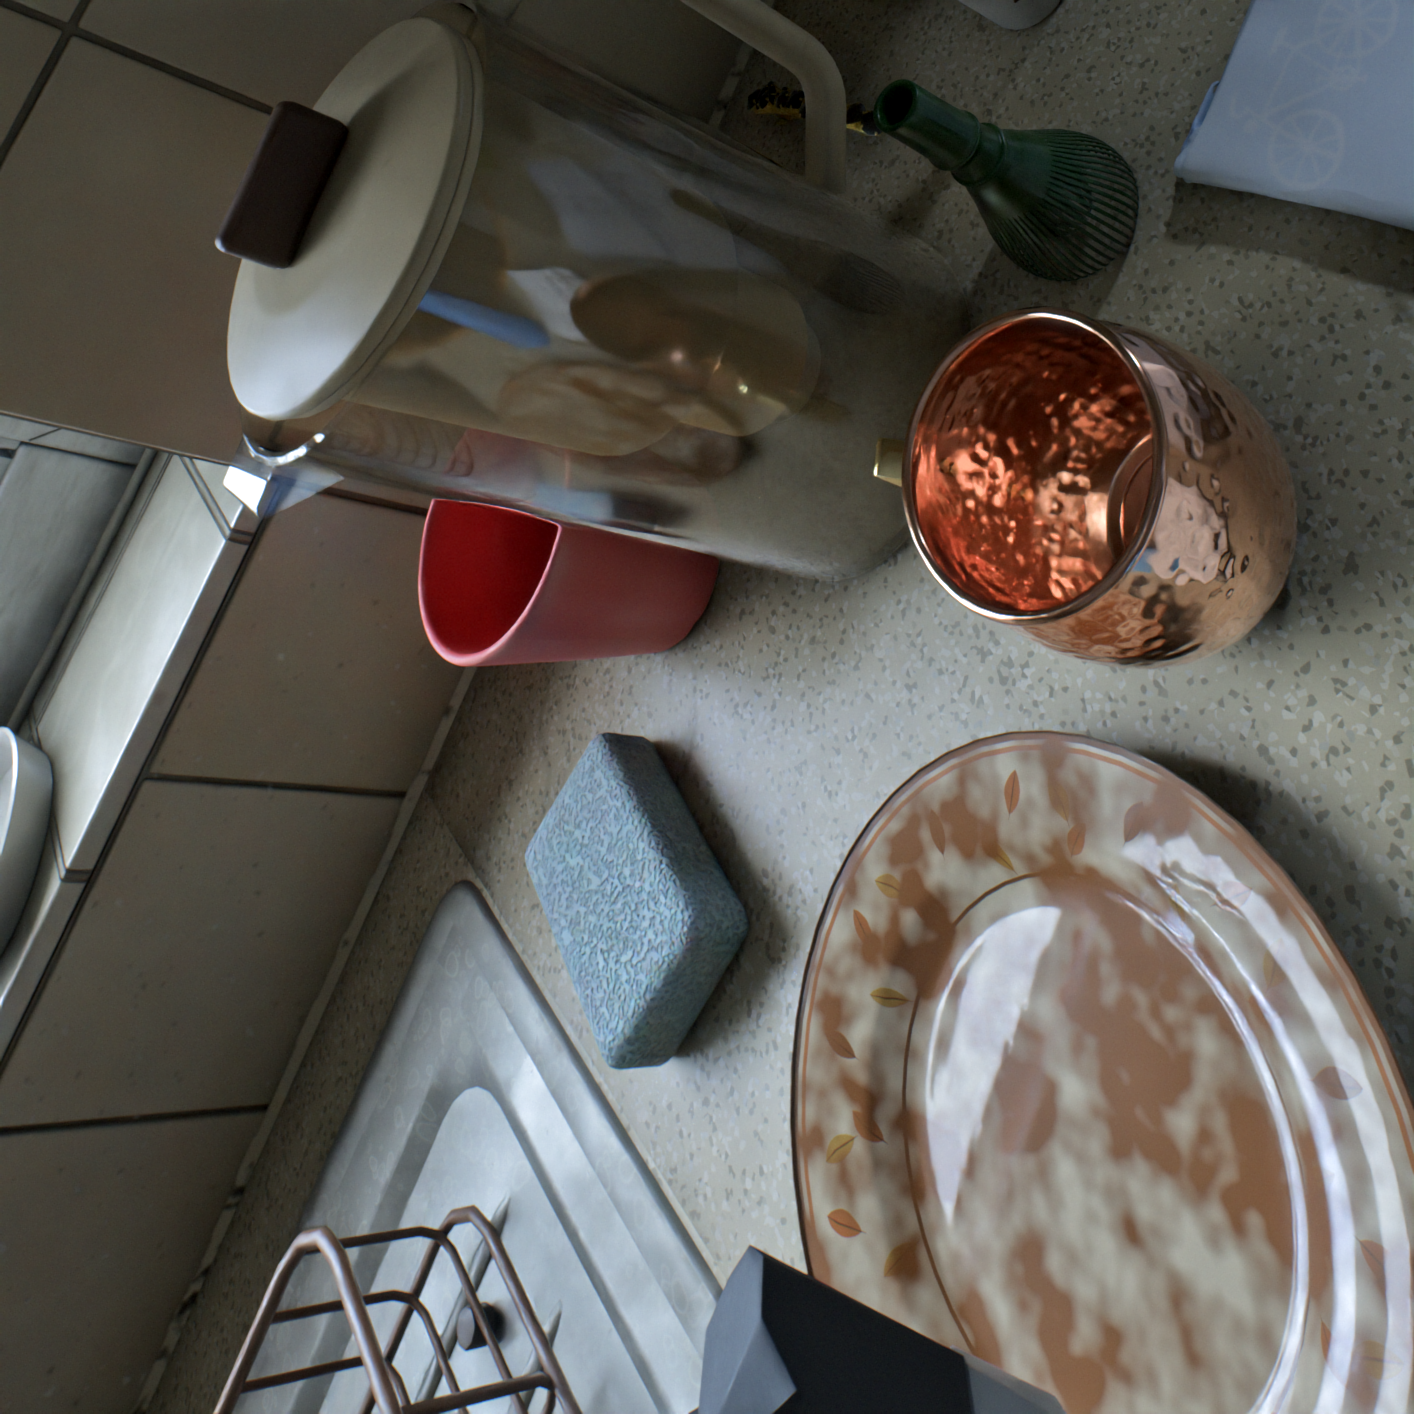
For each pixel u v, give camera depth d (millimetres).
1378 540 355
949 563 358
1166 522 312
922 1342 52
